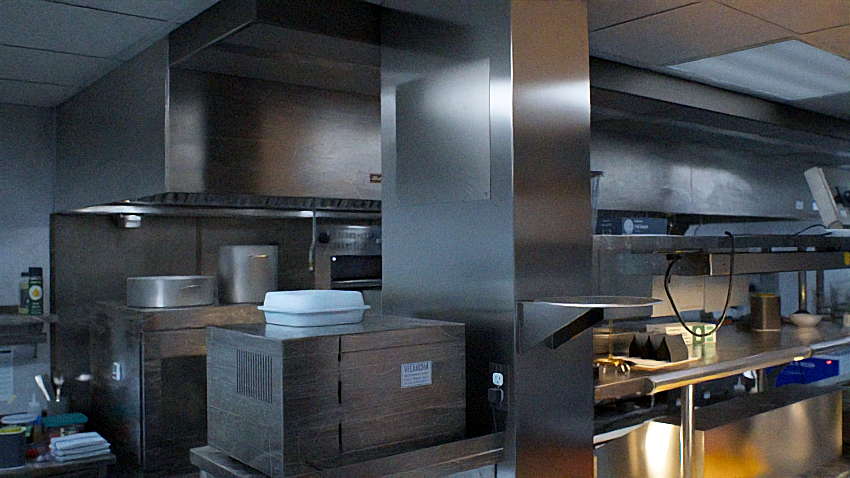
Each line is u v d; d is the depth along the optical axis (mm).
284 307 1848
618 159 4163
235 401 1746
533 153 1911
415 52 2170
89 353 4031
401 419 1764
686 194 4577
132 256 4186
